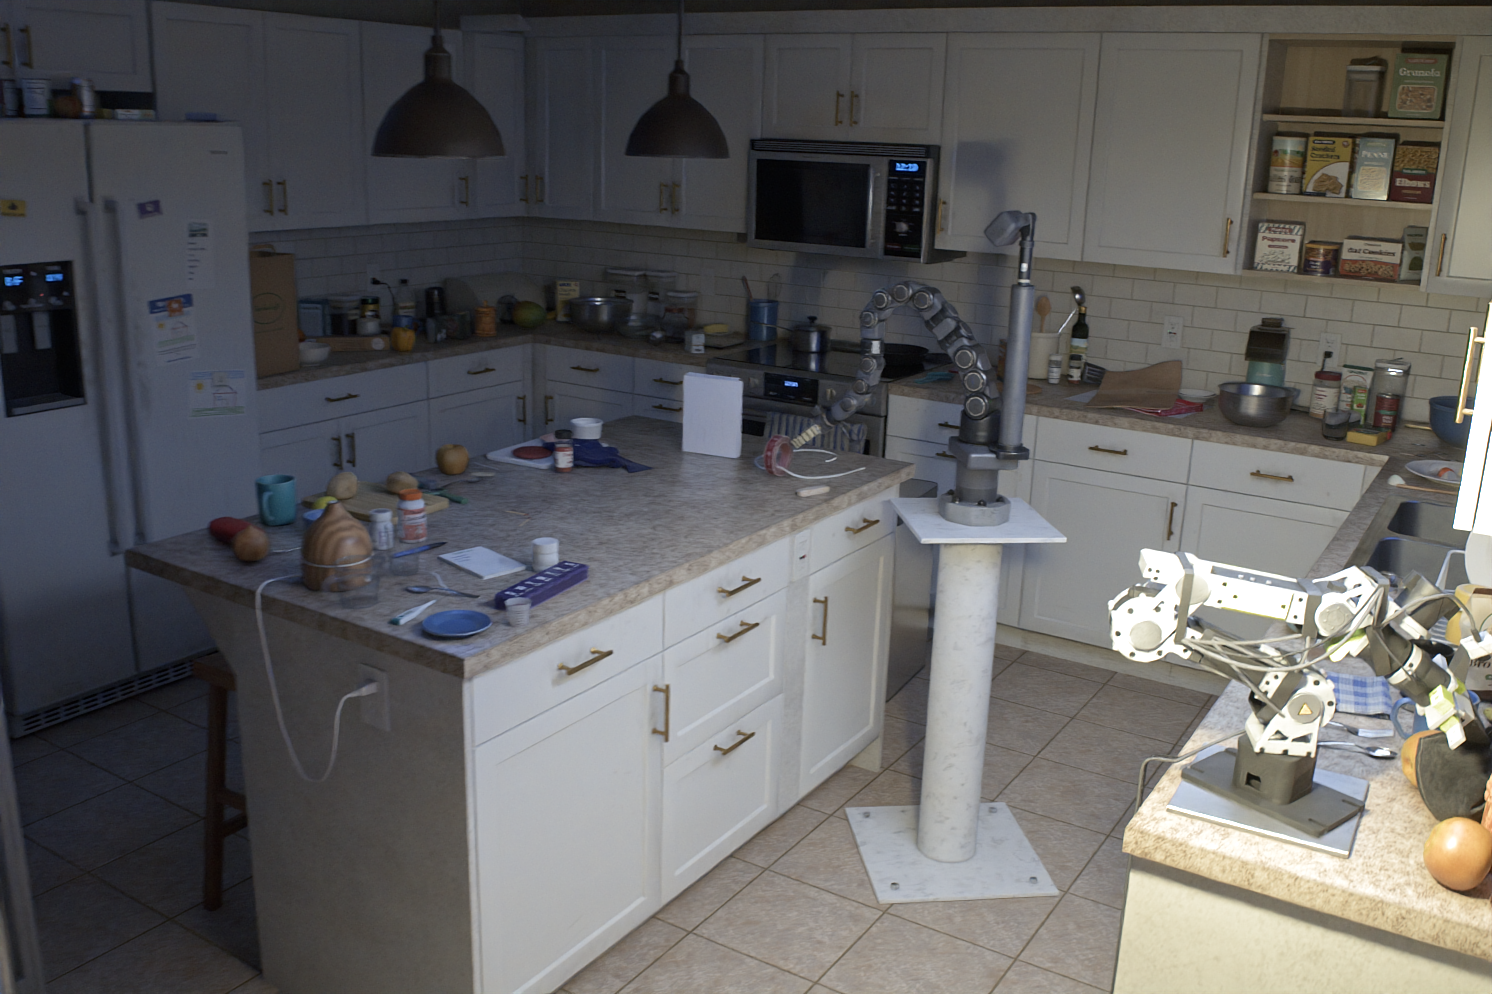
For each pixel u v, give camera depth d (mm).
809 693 3313
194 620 4148
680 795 2881
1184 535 4224
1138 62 4286
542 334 5497
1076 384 4781
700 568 2721
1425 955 1540
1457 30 3758
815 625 3276
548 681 2402
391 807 2383
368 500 2962
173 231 3852
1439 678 1667
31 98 3689
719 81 5147
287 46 4612
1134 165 4365
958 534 2978
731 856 3312
